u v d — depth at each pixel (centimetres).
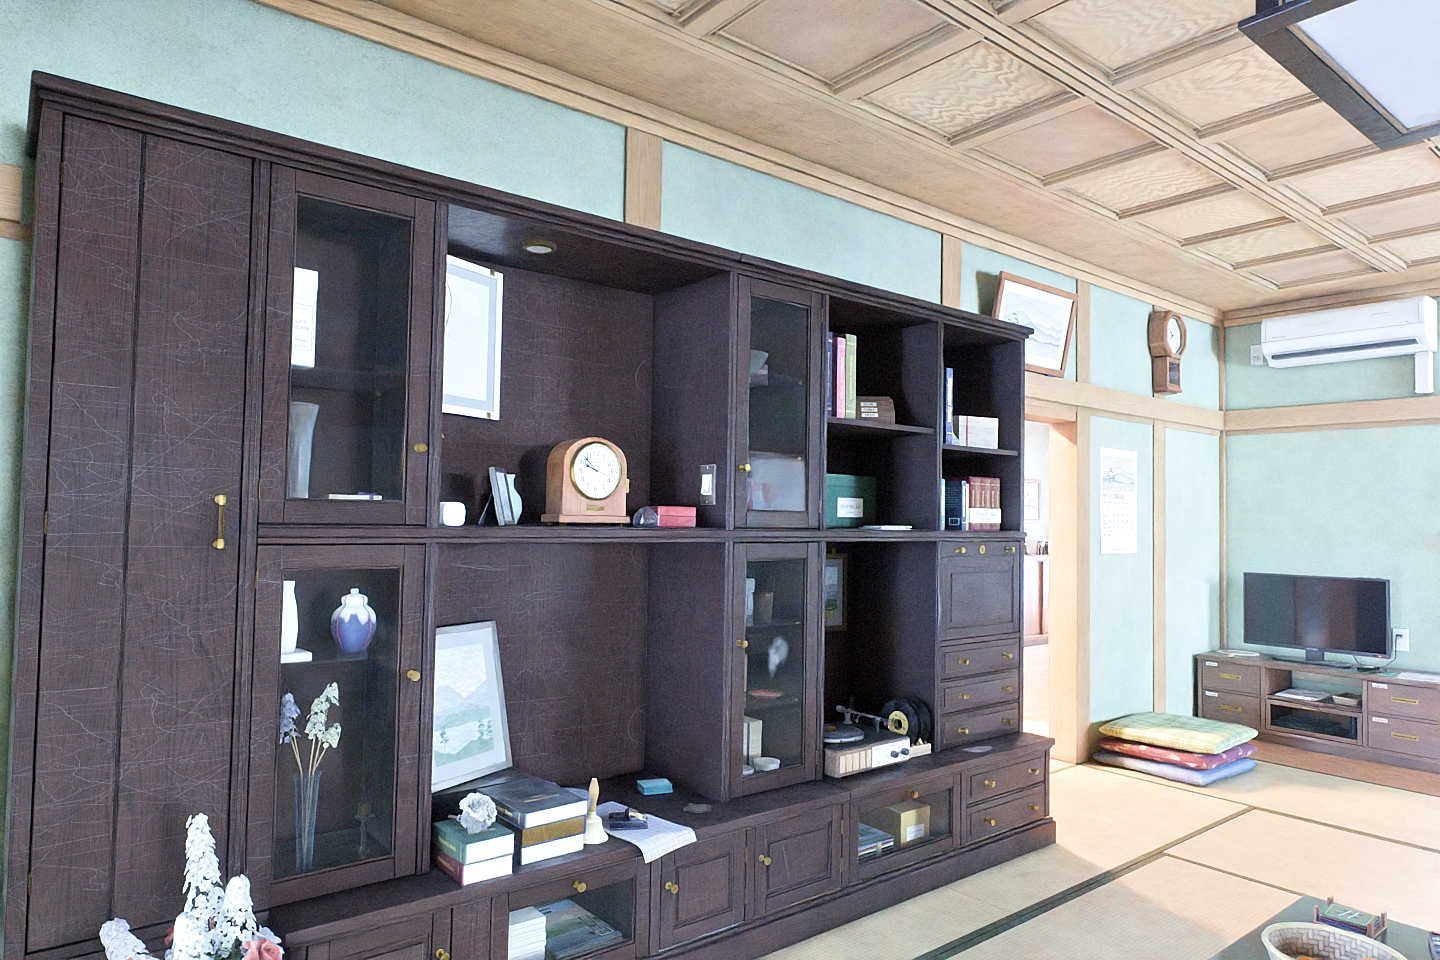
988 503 373.7
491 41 272.7
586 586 293.1
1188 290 546.8
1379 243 449.4
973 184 381.3
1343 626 523.5
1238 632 588.6
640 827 246.6
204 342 188.8
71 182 175.0
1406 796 433.0
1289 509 568.1
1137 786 441.6
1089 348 495.6
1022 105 313.5
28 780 169.0
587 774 292.0
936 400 342.3
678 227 322.2
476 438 270.3
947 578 343.9
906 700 338.9
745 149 338.1
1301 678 558.5
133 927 179.1
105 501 177.5
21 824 168.3
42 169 172.1
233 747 190.6
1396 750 485.0
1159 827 382.2
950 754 334.8
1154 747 462.5
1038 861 341.4
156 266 183.6
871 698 361.9
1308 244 461.9
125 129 180.8
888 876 299.6
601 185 302.3
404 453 215.1
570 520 255.7
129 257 180.8
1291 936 197.4
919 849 312.1
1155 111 311.7
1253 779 457.5
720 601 276.7
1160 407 542.3
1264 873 333.5
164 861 182.6
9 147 204.2
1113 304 515.4
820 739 298.8
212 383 189.6
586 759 291.9
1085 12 256.1
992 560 362.4
